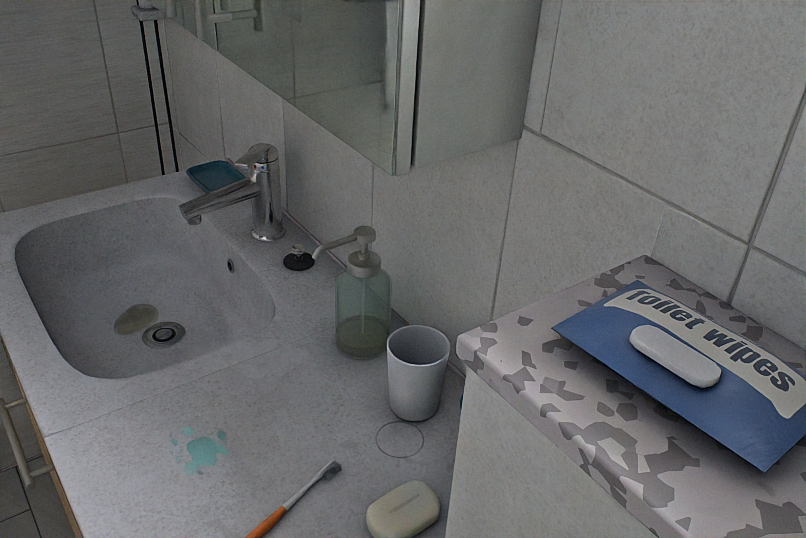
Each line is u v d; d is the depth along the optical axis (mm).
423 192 891
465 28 611
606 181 648
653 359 466
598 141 642
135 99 1570
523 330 539
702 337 480
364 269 888
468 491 602
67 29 1427
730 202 555
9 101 1428
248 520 745
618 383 498
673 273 612
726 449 454
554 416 469
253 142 1278
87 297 1228
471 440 574
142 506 752
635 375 475
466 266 863
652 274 609
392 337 850
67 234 1215
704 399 450
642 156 609
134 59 1528
